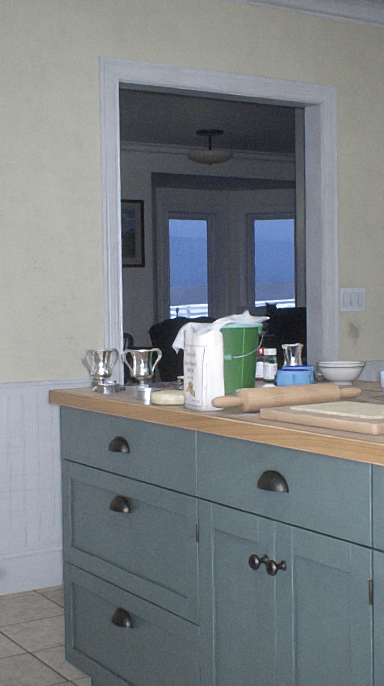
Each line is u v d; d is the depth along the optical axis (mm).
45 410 4210
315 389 2446
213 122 8351
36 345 4187
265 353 3202
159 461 2557
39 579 4205
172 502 2511
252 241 11462
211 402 2341
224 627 2350
